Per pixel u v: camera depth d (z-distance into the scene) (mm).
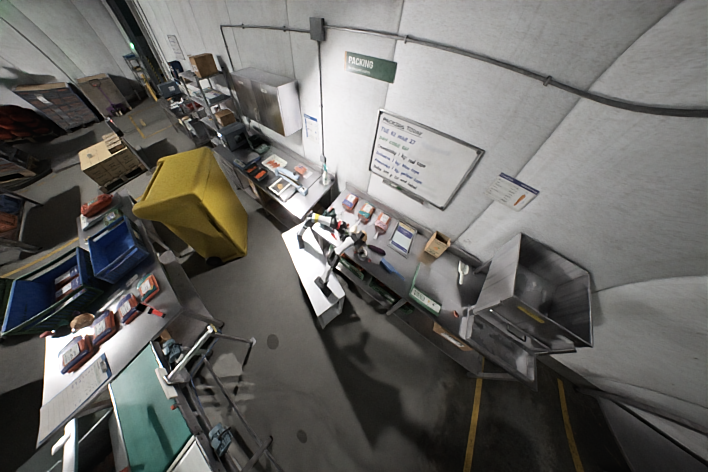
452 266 1651
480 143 1097
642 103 579
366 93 1402
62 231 2476
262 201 2720
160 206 1474
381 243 1775
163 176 1641
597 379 1418
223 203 2112
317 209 2576
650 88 556
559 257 1064
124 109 5560
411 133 1360
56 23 4258
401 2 926
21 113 3972
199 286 2205
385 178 1796
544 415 1495
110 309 1231
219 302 2111
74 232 2486
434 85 1080
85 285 1166
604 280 978
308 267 1610
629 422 1340
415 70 1097
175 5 2262
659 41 511
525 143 933
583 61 617
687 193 631
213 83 2937
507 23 714
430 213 1694
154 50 3841
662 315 888
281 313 2099
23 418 1304
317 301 1432
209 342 1835
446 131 1194
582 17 563
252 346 1857
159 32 3162
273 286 2294
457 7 797
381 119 1450
